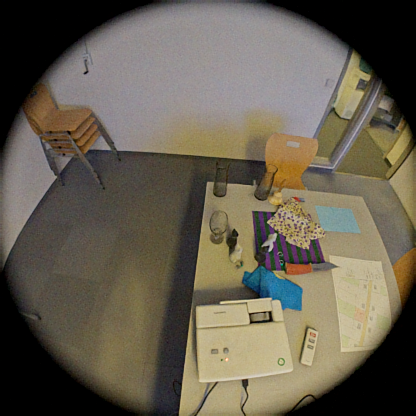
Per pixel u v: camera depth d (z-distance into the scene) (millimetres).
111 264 1547
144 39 1397
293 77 1560
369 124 3260
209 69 1581
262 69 1541
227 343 560
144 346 1205
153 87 1737
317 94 1648
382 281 787
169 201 1979
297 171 1517
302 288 773
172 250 1649
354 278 799
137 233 1736
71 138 1559
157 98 1825
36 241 1624
